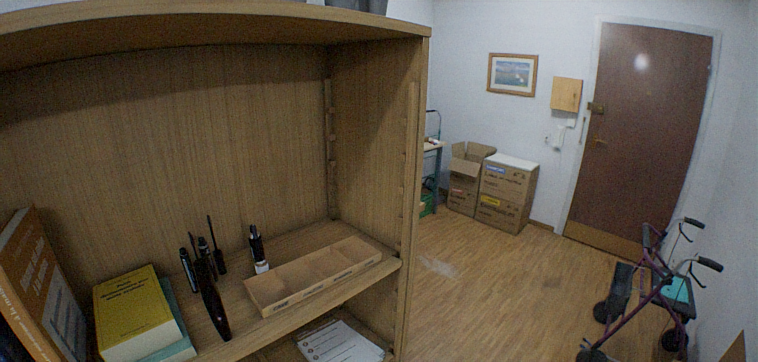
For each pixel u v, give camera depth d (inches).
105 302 13.21
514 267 87.72
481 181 110.81
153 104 16.22
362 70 22.24
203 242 18.44
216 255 19.87
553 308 69.60
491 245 100.08
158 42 13.11
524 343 59.88
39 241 9.94
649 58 67.34
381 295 28.23
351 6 14.54
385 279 27.04
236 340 15.12
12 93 9.41
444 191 143.20
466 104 122.64
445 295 76.91
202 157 19.76
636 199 81.08
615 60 75.47
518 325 65.29
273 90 22.31
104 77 13.43
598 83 81.79
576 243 99.39
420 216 118.65
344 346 28.60
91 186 14.44
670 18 59.08
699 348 40.48
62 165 12.76
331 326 31.15
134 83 14.92
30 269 8.21
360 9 16.62
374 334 30.86
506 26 99.88
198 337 14.88
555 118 97.11
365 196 25.98
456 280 82.80
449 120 131.06
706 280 50.47
